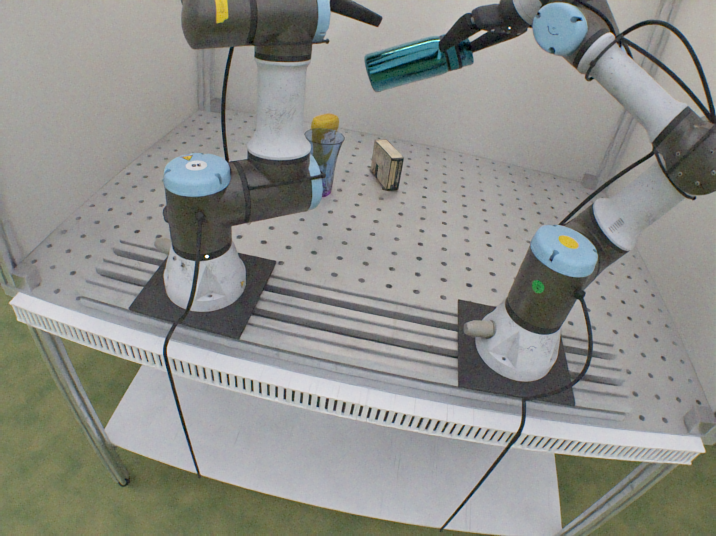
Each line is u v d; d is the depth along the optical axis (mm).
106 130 916
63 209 827
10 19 551
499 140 1320
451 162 1295
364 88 1292
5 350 1468
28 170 695
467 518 1071
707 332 734
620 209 570
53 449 1223
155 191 967
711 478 1432
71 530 1041
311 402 643
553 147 1301
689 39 897
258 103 575
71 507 1095
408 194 1106
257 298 689
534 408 643
